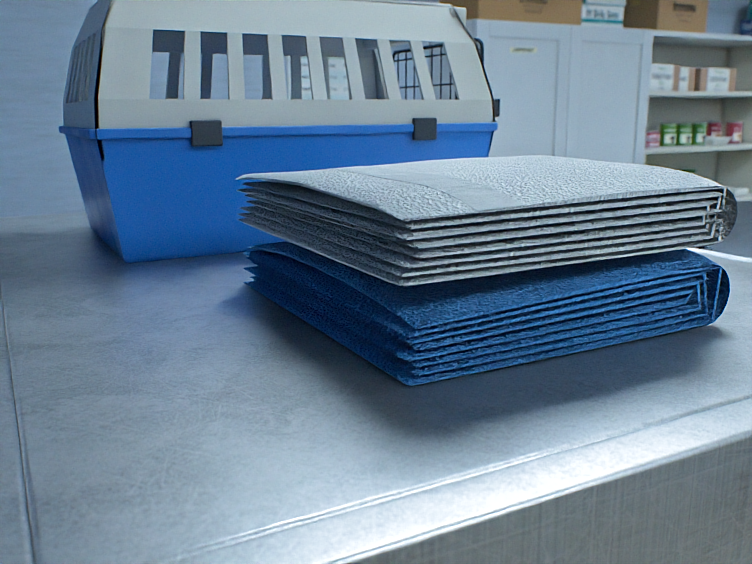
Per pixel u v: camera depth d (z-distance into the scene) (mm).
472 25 2682
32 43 2301
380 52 834
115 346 486
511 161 601
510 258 425
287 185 598
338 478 307
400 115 845
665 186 474
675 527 334
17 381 423
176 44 980
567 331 461
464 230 401
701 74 3525
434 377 415
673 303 500
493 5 2724
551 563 300
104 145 704
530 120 2868
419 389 405
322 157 815
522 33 2761
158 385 415
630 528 319
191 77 735
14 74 2294
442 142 881
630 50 3037
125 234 743
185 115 733
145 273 710
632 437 343
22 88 2312
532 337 451
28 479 309
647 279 479
